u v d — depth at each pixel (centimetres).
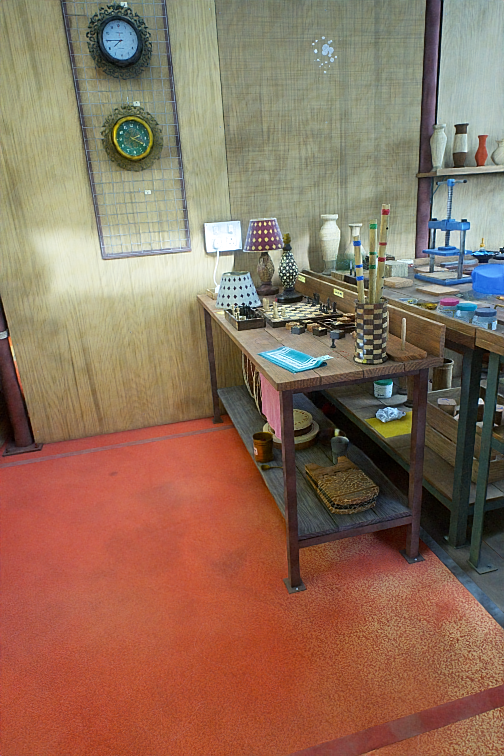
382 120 271.0
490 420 150.2
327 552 180.8
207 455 255.5
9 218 241.3
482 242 299.2
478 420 213.3
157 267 265.6
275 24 243.8
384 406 255.9
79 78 230.6
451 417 193.8
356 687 131.0
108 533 199.8
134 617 158.2
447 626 147.2
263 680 134.7
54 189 242.2
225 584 169.1
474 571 167.1
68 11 221.8
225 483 229.2
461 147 273.2
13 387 265.1
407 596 158.9
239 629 151.1
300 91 256.1
